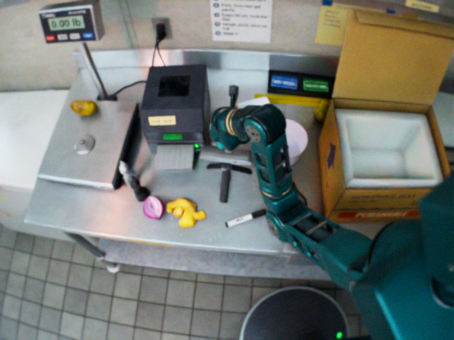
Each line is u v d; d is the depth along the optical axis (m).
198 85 1.136
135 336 1.744
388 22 0.776
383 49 0.879
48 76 1.581
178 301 1.845
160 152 1.173
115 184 1.166
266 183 0.768
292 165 1.216
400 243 0.400
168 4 1.195
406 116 1.038
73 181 1.138
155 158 1.247
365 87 0.989
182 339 1.738
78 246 2.008
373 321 0.369
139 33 1.329
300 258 1.133
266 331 1.527
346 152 0.980
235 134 0.748
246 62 1.403
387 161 1.164
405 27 0.767
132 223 1.130
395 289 0.346
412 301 0.337
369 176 1.139
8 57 1.454
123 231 1.117
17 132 1.398
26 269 1.927
